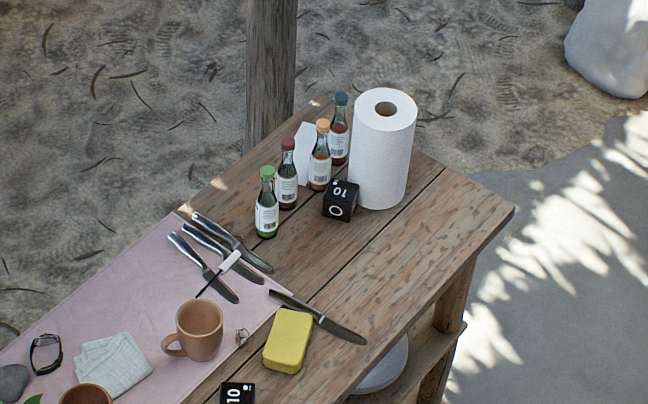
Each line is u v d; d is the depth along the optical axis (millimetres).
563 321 3265
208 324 1976
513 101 3913
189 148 3697
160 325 2012
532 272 3387
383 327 2033
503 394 3083
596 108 3908
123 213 3491
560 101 3923
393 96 2126
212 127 3768
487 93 3944
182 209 2211
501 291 3332
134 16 4163
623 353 3195
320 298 2072
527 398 3078
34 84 3880
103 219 3470
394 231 2193
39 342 1947
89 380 1910
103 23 4127
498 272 3382
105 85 3892
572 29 3975
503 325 3246
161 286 2073
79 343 1978
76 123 3758
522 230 3503
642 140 3807
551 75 4017
